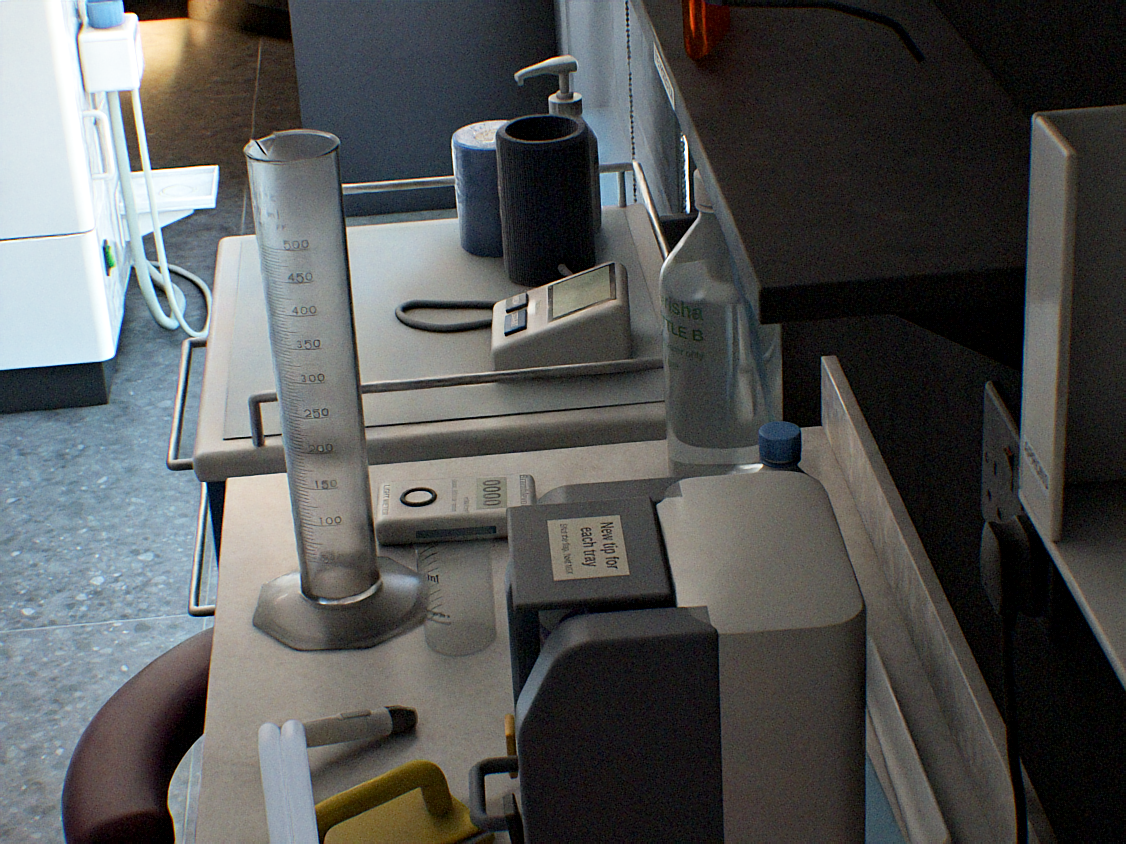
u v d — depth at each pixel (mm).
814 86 1263
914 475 1569
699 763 1048
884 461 1670
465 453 1937
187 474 3820
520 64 4696
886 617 1594
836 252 1055
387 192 4791
